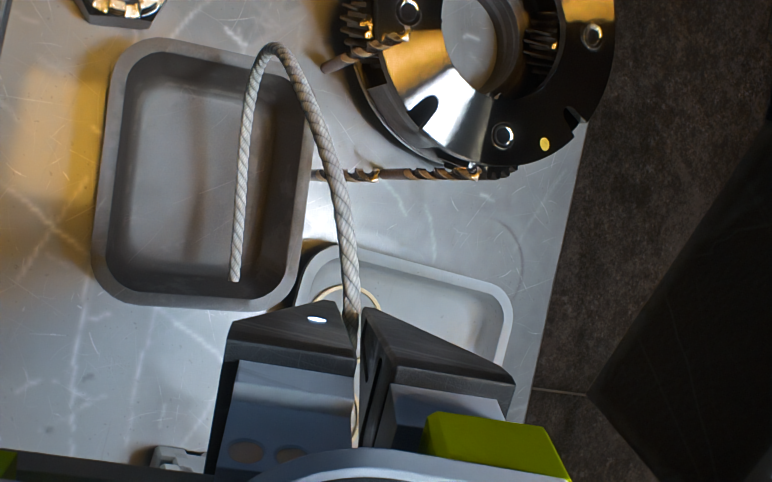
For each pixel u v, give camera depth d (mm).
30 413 327
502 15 401
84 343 334
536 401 1575
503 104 354
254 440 118
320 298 376
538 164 435
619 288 1648
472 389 141
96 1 303
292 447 119
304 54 367
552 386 1591
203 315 357
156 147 337
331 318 169
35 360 326
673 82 1663
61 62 320
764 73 1788
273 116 355
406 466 103
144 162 336
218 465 110
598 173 1593
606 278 1629
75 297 331
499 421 124
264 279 343
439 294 409
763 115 1800
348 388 133
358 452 105
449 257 414
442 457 111
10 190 316
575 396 1621
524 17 394
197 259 350
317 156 375
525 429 123
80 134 326
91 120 327
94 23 320
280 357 134
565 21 366
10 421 324
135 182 335
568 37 367
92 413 339
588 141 1573
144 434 350
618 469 1697
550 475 111
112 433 343
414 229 403
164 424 353
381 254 368
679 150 1690
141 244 338
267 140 358
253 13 354
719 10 1705
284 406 129
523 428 123
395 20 325
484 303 414
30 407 327
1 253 316
